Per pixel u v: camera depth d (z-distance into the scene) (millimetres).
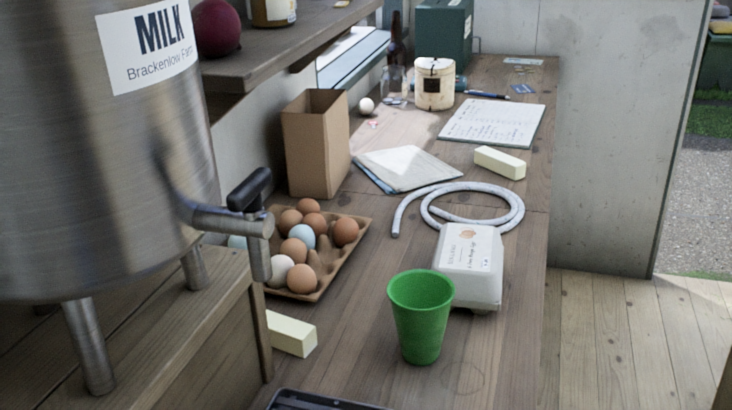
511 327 815
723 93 4353
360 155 1326
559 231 2410
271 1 881
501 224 1065
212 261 652
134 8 376
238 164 1071
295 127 1114
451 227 914
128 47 378
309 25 920
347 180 1252
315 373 750
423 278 762
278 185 1246
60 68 353
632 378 1922
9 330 558
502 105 1615
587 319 2190
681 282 2371
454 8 1843
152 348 529
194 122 451
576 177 2286
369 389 723
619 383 1904
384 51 1879
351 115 1618
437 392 715
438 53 1921
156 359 516
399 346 789
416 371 747
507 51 2147
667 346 2048
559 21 2050
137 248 424
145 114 400
